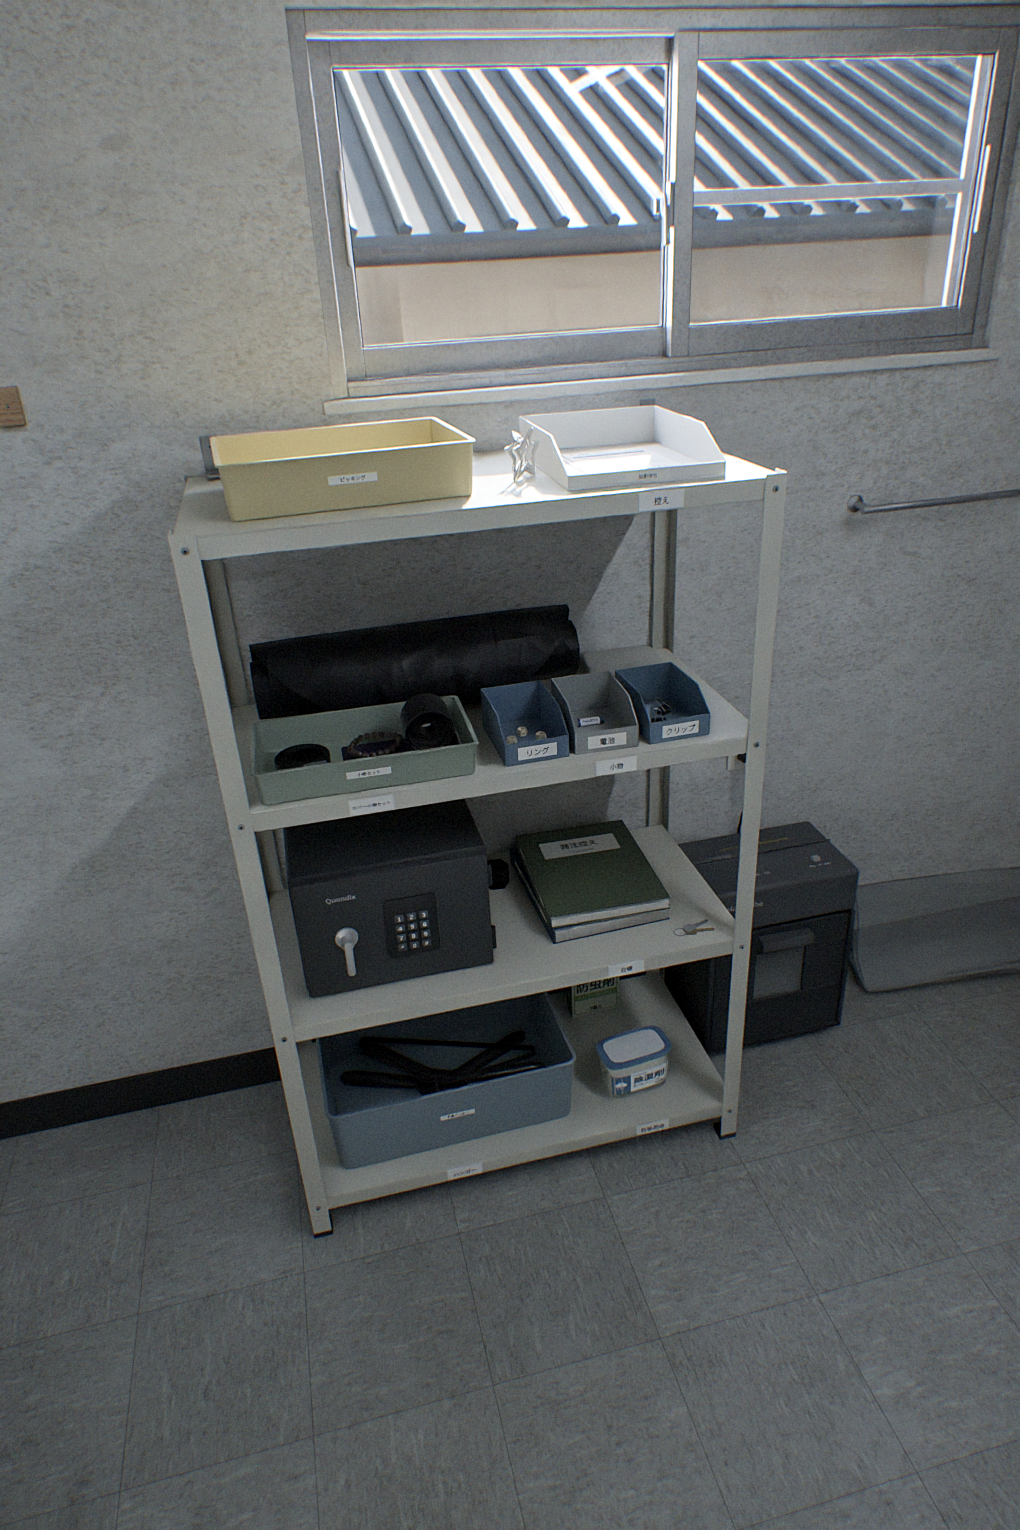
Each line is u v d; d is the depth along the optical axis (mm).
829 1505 1541
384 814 1917
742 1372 1727
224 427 1739
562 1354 1770
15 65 1458
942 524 2176
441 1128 2034
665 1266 1913
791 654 2229
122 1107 2320
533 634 1831
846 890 2236
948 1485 1558
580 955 1908
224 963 2224
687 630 2138
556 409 1864
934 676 2353
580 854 2110
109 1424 1701
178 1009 2248
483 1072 2175
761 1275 1887
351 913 1765
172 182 1566
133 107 1513
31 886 2030
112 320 1628
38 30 1448
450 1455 1630
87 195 1547
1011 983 2587
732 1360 1746
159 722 1944
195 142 1550
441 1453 1633
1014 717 2469
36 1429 1700
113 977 2171
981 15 1760
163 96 1516
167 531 1792
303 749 1687
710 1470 1592
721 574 2099
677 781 2306
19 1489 1618
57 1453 1664
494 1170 2133
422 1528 1539
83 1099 2283
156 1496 1598
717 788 2343
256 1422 1692
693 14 1652
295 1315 1860
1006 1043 2396
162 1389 1750
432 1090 2128
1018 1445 1605
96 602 1816
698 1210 2020
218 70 1518
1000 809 2595
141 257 1599
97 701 1896
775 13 1681
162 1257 1984
